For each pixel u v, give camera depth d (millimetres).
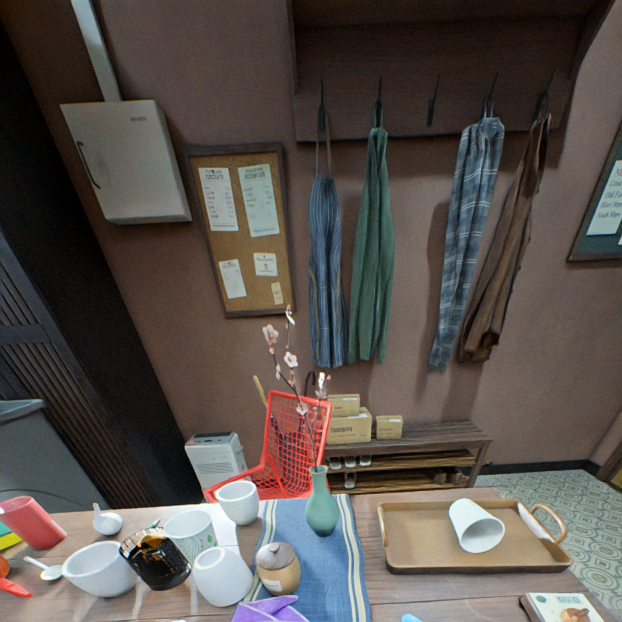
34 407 1031
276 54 973
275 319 1485
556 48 978
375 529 591
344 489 1946
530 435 2024
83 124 1000
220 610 449
